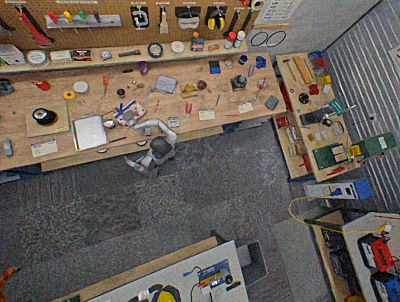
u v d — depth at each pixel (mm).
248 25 2208
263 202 3213
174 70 2420
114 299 1734
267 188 3291
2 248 2253
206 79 2508
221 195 3059
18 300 2182
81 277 2375
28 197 2426
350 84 3098
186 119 2300
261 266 2682
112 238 2549
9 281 2200
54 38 1679
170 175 2930
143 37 1942
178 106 2322
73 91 2054
